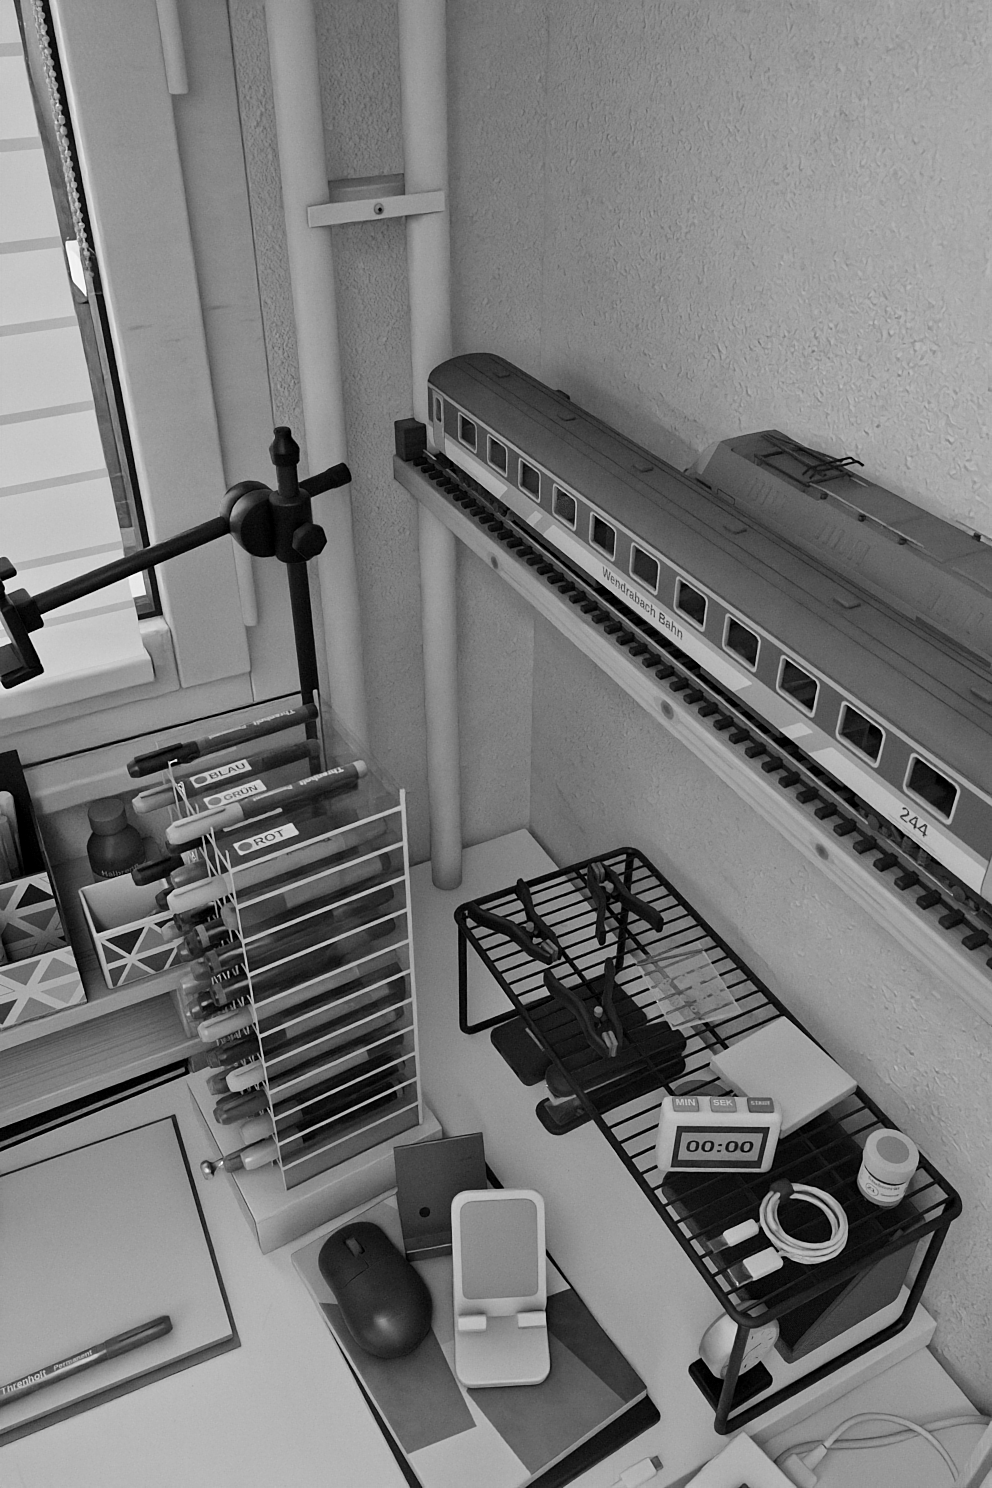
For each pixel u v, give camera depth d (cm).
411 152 87.3
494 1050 112.7
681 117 81.7
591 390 101.7
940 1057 84.5
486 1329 85.0
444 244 91.3
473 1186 94.4
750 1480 79.4
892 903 58.4
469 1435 83.0
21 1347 89.6
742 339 82.4
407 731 124.1
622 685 76.7
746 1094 87.8
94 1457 84.2
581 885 131.8
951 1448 88.0
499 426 83.3
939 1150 87.6
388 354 101.0
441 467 97.8
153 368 91.1
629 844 118.7
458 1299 86.0
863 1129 86.6
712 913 107.7
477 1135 93.4
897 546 64.9
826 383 76.3
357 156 91.3
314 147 83.2
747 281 80.3
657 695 73.1
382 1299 87.1
